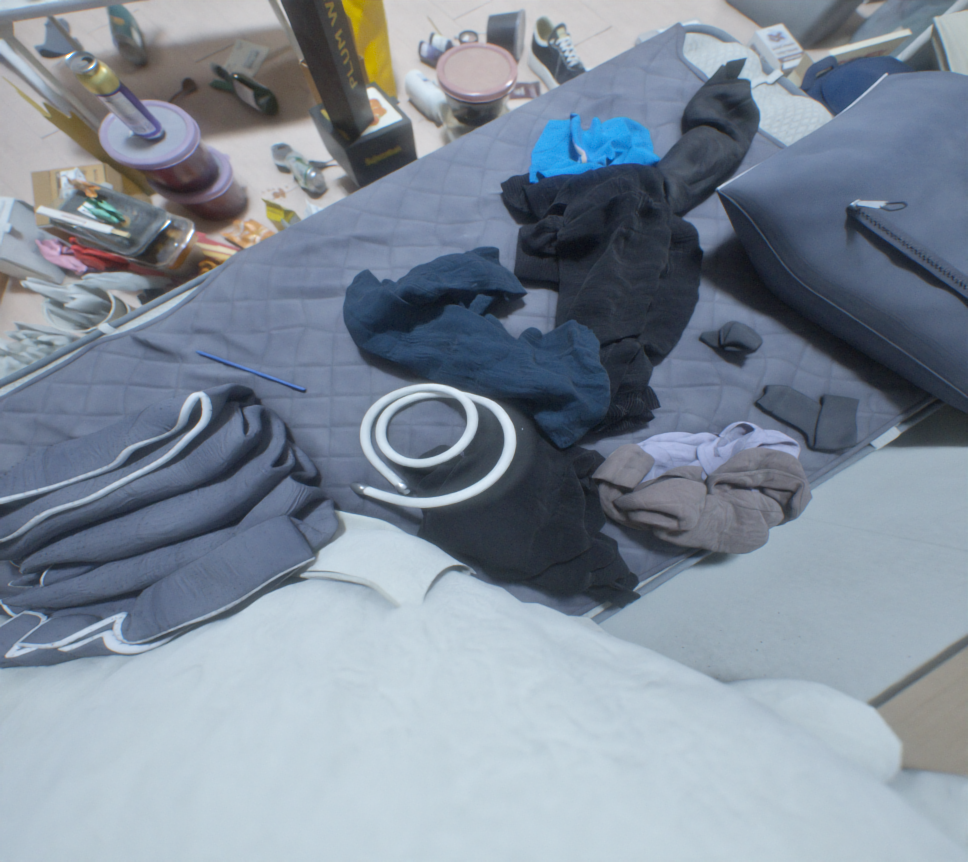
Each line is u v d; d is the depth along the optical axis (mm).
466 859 130
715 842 127
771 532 531
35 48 862
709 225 528
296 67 867
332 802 148
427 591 283
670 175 491
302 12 483
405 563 303
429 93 792
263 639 253
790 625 379
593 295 448
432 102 803
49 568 406
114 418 498
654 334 500
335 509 480
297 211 824
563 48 782
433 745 164
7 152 840
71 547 368
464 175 537
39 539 373
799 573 435
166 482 380
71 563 406
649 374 438
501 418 420
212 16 883
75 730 248
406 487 466
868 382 505
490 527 394
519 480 423
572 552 386
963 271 374
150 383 501
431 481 417
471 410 432
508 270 485
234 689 212
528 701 181
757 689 240
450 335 441
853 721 207
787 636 370
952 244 373
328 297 518
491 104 704
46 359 521
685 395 498
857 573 393
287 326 512
